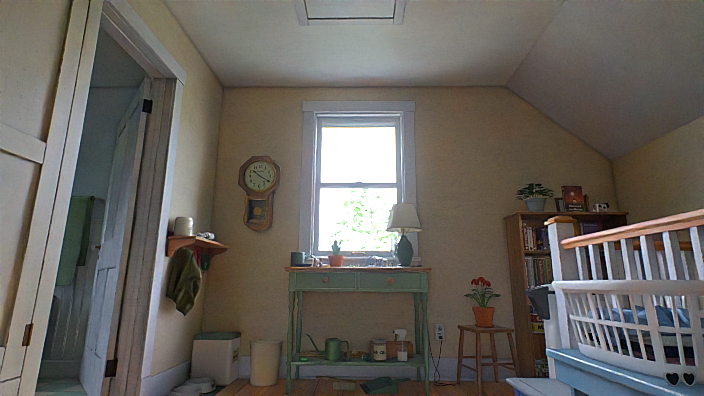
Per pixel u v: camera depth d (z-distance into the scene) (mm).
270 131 3377
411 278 2634
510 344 2637
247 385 2710
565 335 1960
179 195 2639
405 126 3342
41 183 957
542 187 2952
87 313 3056
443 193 3221
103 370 2154
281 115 3409
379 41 2811
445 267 3086
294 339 2989
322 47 2886
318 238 3198
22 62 914
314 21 2583
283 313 3034
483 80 3335
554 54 2789
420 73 3229
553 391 1624
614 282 1047
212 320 3034
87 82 1116
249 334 3004
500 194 3209
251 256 3138
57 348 3003
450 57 3003
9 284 881
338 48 2897
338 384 2632
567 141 3300
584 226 2892
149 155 2446
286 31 2709
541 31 2698
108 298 2417
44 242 966
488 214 3174
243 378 2907
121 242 2332
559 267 2015
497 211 3178
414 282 2628
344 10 2488
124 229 2318
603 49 2498
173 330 2565
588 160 3258
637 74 2475
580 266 1880
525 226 2886
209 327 3022
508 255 3064
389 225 2900
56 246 1004
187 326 2771
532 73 3078
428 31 2699
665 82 2392
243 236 3176
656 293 980
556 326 2311
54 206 997
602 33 2418
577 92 2918
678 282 941
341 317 3018
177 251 2548
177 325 2620
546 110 3301
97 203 3264
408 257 2855
